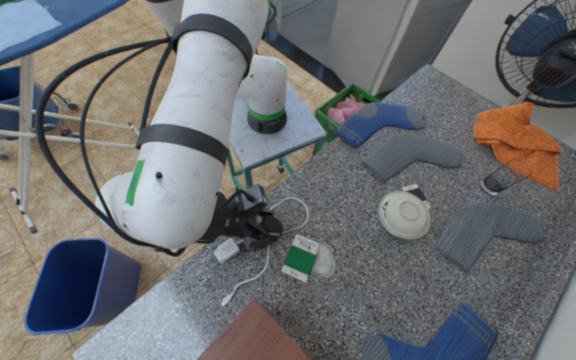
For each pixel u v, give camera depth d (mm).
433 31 1648
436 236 645
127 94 2058
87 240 1140
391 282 591
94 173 1716
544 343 485
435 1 1441
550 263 585
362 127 788
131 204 278
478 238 633
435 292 583
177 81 323
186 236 285
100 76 2144
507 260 621
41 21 1041
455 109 850
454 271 606
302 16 2629
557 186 718
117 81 2123
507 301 578
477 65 1281
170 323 540
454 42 1295
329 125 1805
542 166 738
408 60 1789
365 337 532
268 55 2329
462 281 596
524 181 727
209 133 310
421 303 572
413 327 549
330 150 759
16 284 1387
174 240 279
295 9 2685
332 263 607
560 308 515
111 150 1805
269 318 431
